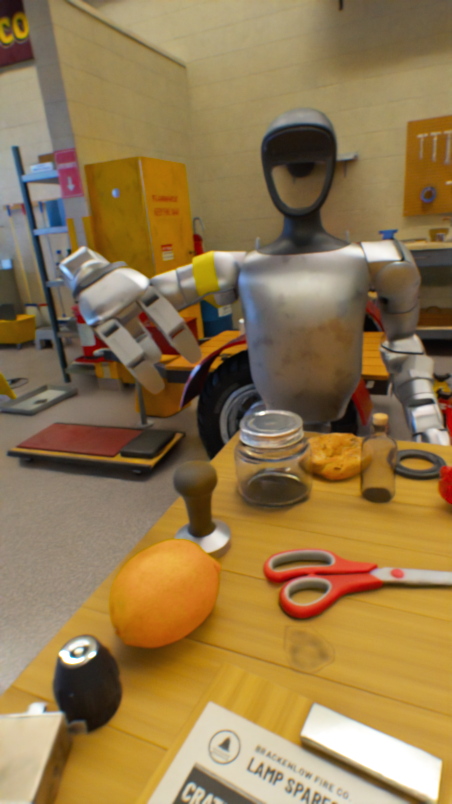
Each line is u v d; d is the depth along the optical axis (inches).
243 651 13.95
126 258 129.61
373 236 166.20
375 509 20.10
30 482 94.31
